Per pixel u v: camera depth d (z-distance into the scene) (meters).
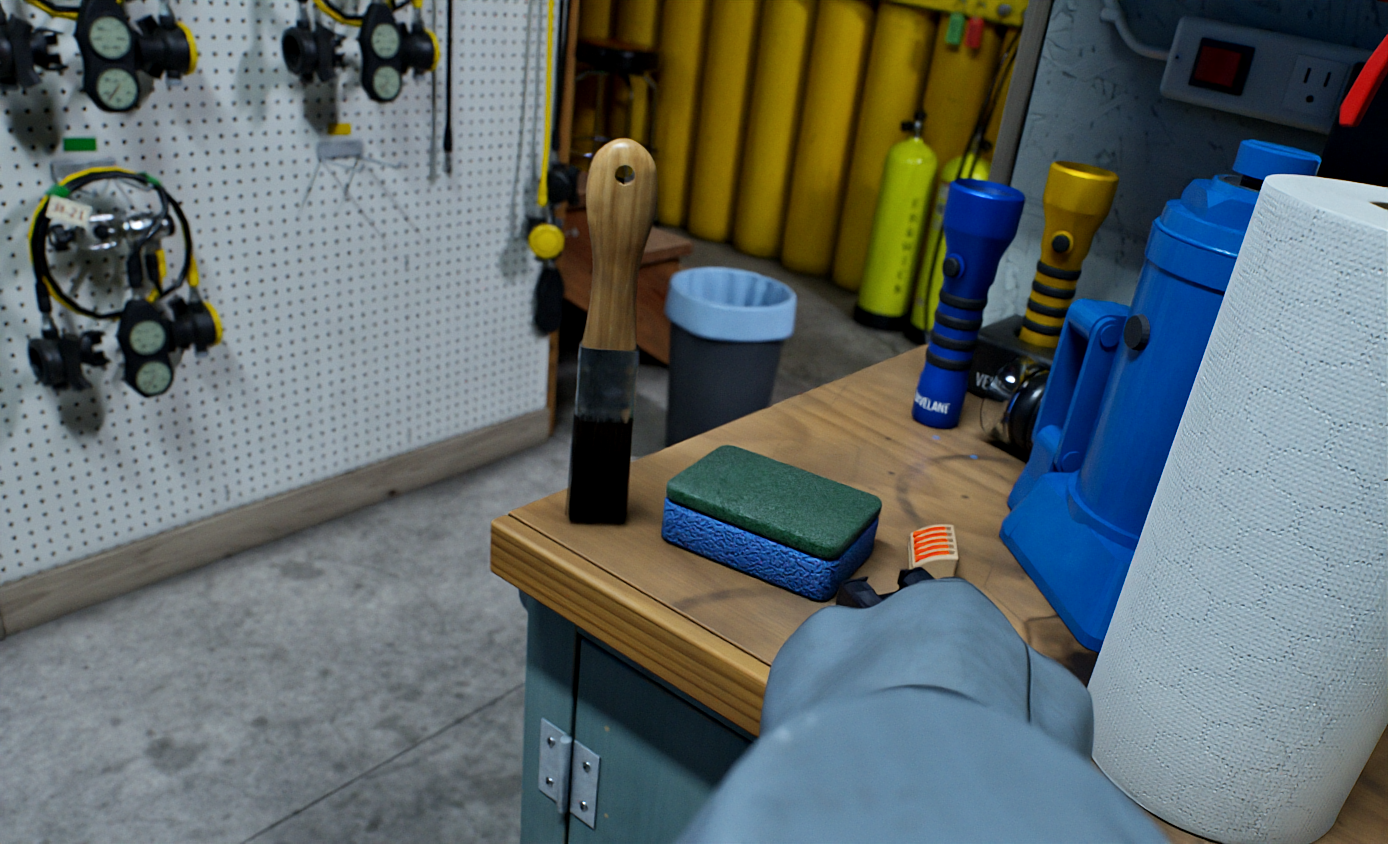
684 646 0.463
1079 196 0.701
